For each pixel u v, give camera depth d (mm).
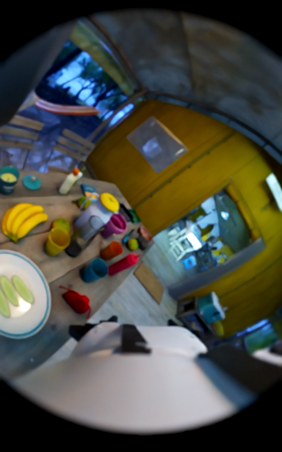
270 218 1478
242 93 746
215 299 1682
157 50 609
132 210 1205
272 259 1521
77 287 385
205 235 11061
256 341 2226
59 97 2685
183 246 4405
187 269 4060
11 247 250
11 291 177
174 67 887
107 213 484
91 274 388
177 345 54
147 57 803
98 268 463
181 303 2136
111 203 479
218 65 516
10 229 241
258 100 658
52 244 323
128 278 1662
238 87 691
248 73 368
